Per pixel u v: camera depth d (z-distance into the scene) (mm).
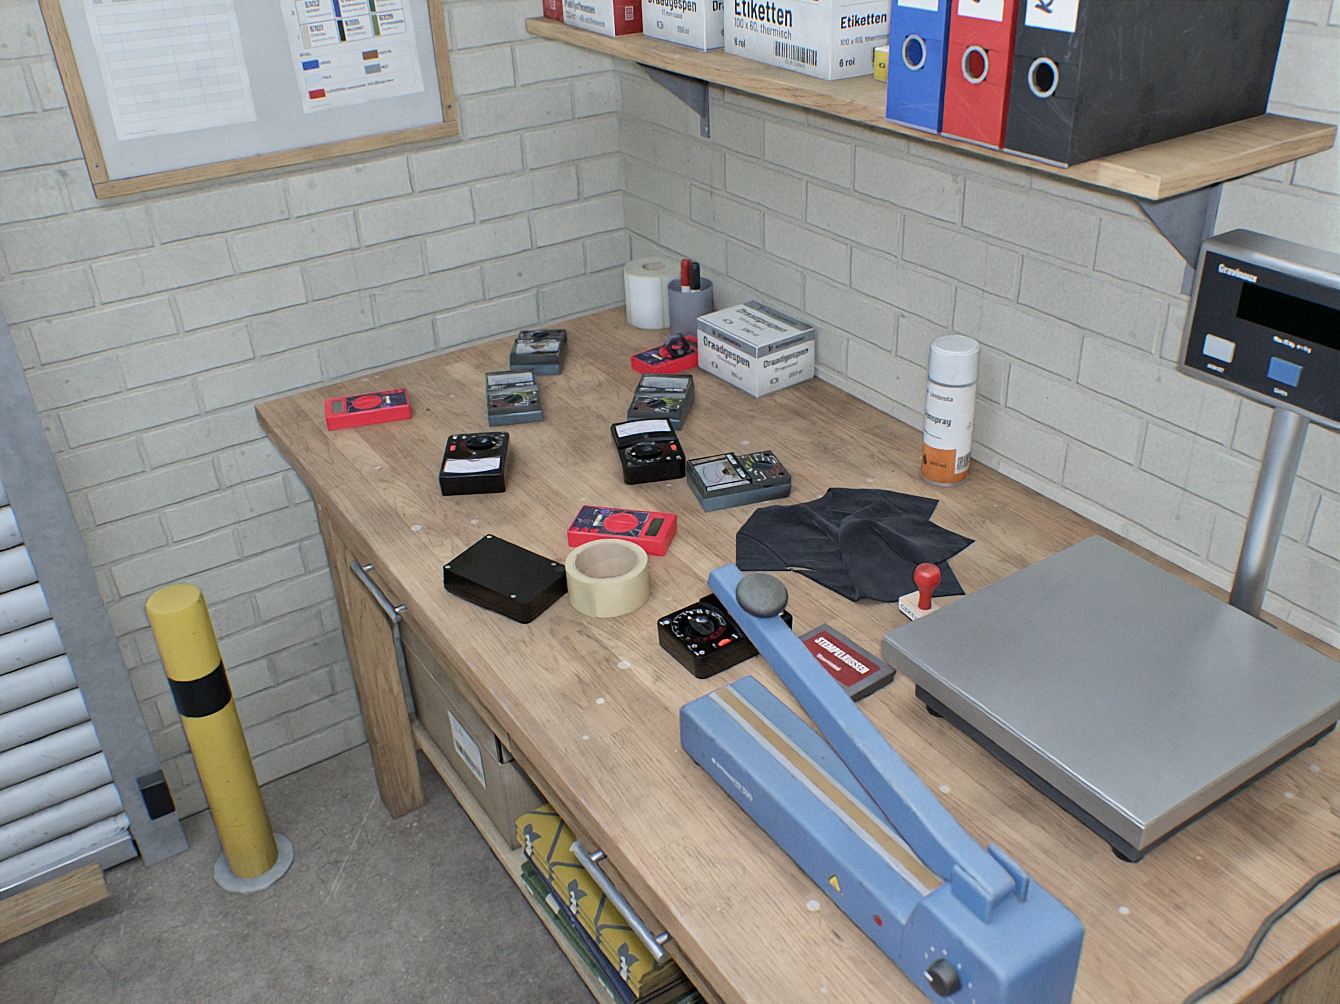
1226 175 1085
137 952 2121
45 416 1938
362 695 2237
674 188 2184
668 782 1187
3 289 1829
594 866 1248
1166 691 1129
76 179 1822
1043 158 1085
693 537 1574
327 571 2341
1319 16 1136
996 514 1592
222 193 1945
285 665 2377
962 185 1584
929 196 1642
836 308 1891
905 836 968
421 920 2153
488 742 1931
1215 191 1276
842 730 1000
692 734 1184
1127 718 1099
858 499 1635
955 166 1584
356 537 1646
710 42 1605
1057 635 1209
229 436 2119
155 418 2035
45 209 1816
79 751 2154
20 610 1992
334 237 2075
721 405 1907
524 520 1629
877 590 1444
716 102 1992
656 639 1388
